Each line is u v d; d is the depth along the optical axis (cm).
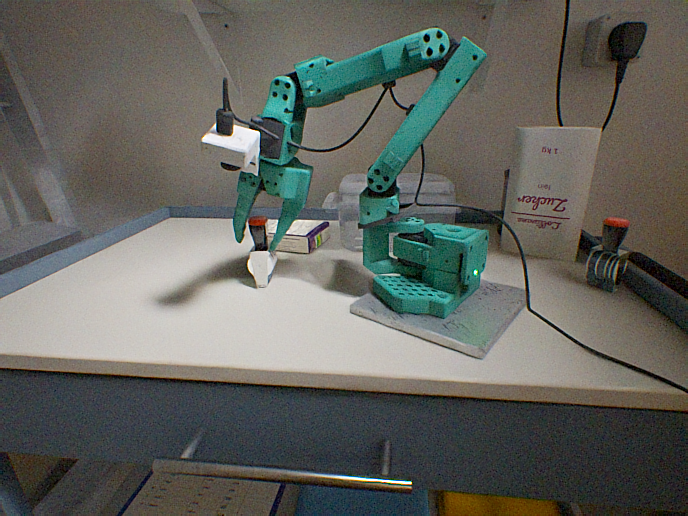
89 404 35.1
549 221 49.1
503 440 31.6
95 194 80.8
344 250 57.0
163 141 75.3
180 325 37.6
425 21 63.7
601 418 29.9
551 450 31.5
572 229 49.0
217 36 67.7
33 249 64.3
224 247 58.8
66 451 37.7
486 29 62.8
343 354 32.9
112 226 83.0
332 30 65.5
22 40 71.4
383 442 32.6
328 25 65.3
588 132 44.1
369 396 31.5
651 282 40.5
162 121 74.0
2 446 38.4
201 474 30.5
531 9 61.6
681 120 64.8
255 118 34.9
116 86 72.6
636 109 64.9
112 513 58.2
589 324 37.0
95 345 34.6
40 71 73.1
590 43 60.3
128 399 34.4
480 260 37.7
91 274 49.6
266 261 43.9
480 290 41.7
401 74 36.6
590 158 46.1
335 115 70.3
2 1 69.4
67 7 68.6
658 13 60.0
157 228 68.6
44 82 73.7
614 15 56.4
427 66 36.3
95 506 57.2
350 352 33.2
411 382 30.4
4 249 62.1
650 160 67.4
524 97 66.1
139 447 36.4
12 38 71.5
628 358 32.0
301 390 32.1
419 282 39.8
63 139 77.3
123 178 78.9
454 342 32.9
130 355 33.1
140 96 72.8
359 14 64.3
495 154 69.8
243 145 30.7
